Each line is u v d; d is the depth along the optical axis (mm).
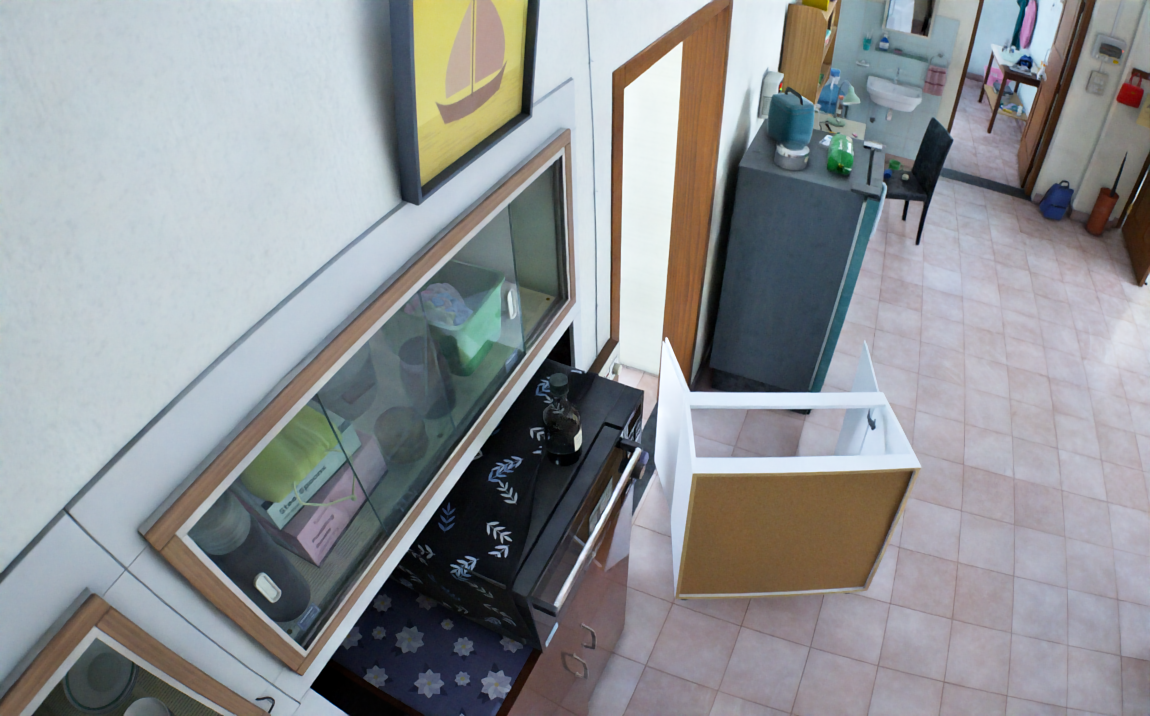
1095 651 2058
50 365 364
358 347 701
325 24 546
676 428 2534
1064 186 4767
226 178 493
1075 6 4343
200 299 497
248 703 601
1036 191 5068
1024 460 2936
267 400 589
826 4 3254
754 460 2015
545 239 1227
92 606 394
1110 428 3056
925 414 3228
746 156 2614
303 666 700
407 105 648
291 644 673
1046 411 3196
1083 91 4365
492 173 914
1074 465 2877
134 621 456
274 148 537
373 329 720
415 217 769
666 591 2490
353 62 599
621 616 2162
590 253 1403
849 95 4091
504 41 798
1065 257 4445
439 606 1215
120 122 380
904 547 2600
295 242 596
